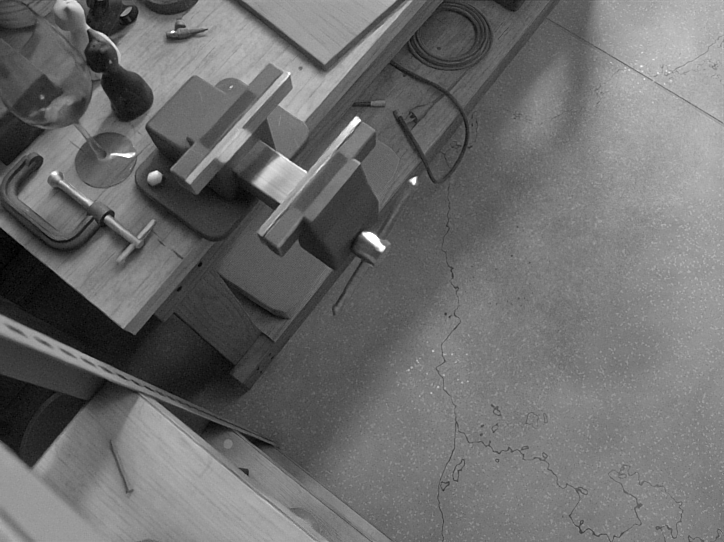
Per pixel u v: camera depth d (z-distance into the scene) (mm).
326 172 581
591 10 1867
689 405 1521
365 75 919
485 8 1630
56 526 186
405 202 618
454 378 1547
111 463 581
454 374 1550
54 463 581
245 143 641
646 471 1476
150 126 659
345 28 761
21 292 1583
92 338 1585
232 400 1536
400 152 1508
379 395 1537
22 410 1533
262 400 1536
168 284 695
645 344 1567
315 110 746
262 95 606
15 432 1517
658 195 1686
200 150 589
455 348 1569
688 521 1441
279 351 1467
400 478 1479
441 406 1527
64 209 710
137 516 567
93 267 689
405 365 1558
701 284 1611
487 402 1529
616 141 1735
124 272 687
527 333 1578
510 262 1634
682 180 1699
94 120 743
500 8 1630
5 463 201
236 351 1327
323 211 573
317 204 572
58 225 704
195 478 576
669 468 1477
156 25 783
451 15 1624
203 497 571
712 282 1613
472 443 1501
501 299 1605
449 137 1623
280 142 716
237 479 576
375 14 767
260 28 779
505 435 1505
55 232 685
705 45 1828
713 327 1577
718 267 1624
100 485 575
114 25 762
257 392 1541
